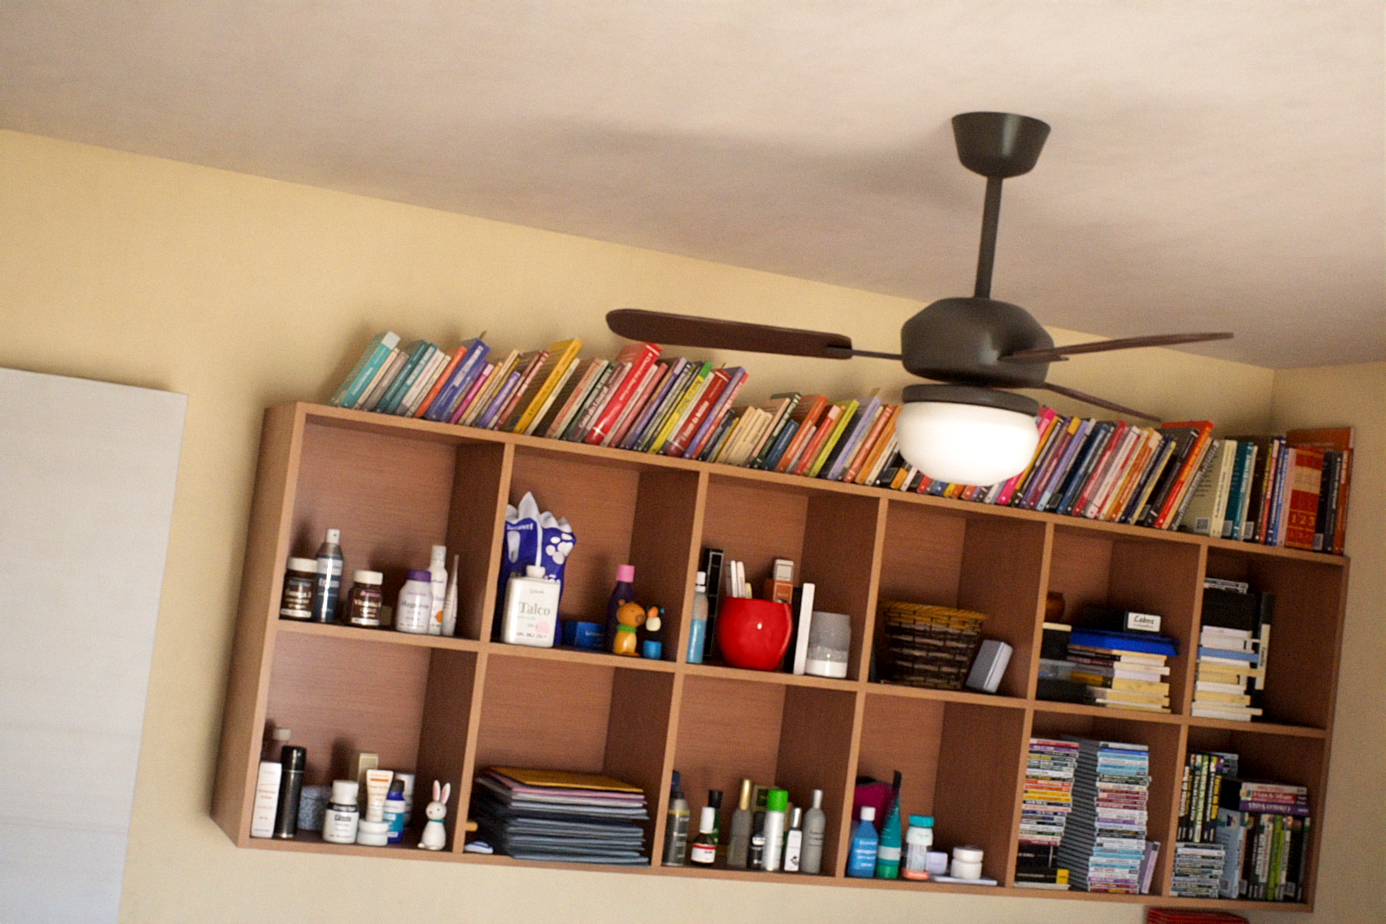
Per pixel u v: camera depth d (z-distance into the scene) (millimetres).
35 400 3453
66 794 3448
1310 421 4460
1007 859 3934
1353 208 2859
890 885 3827
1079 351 2366
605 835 3625
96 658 3471
